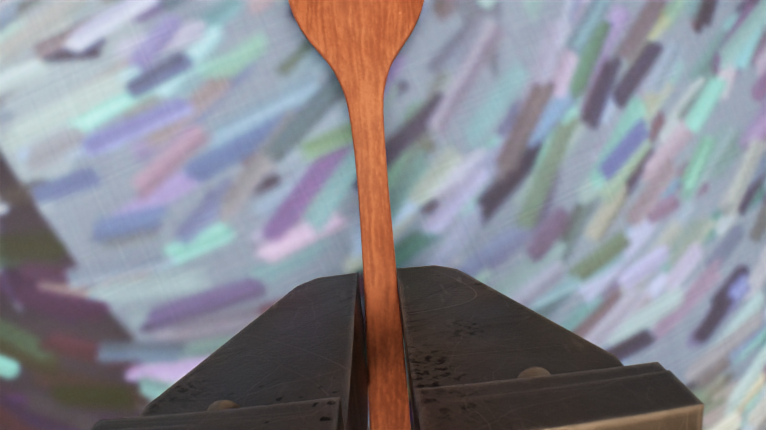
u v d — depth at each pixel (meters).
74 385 0.148
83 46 0.147
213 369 0.102
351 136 0.156
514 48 0.162
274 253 0.154
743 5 0.172
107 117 0.148
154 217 0.150
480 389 0.074
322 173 0.156
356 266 0.157
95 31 0.147
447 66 0.160
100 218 0.148
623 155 0.167
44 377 0.147
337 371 0.096
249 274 0.154
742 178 0.173
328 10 0.151
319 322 0.118
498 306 0.117
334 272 0.156
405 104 0.158
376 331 0.138
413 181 0.159
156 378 0.151
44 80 0.146
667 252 0.169
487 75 0.161
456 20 0.160
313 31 0.147
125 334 0.149
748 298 0.174
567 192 0.165
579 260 0.166
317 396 0.089
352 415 0.090
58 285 0.147
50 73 0.146
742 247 0.173
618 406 0.066
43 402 0.147
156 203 0.150
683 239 0.170
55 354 0.147
